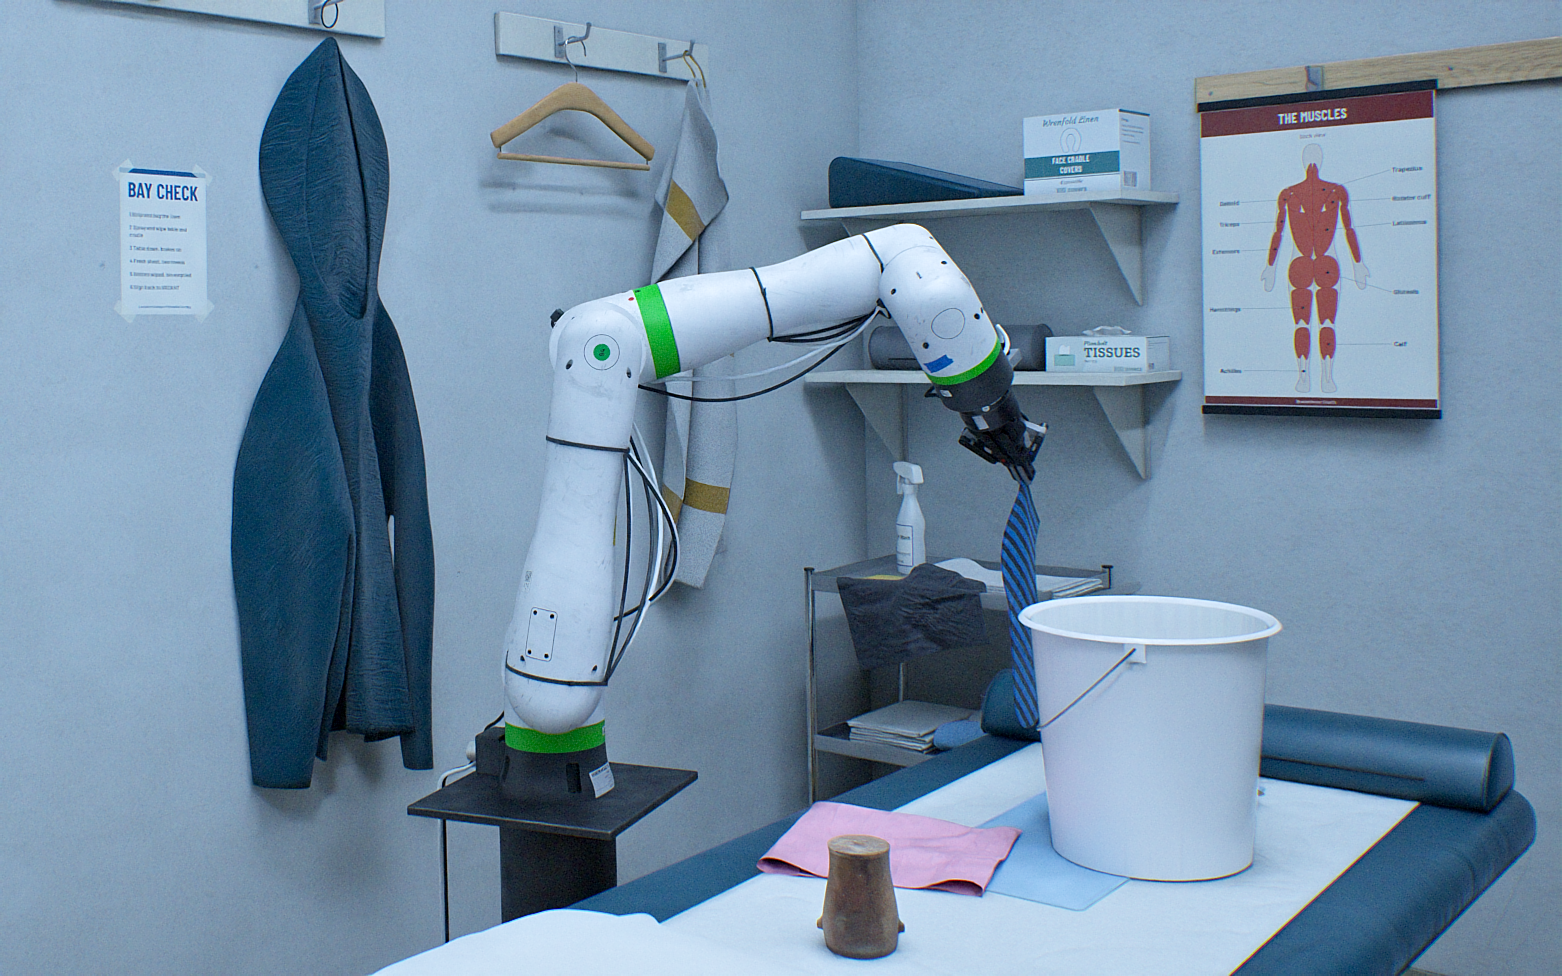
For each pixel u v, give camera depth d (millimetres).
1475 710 3021
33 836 2313
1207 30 3308
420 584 2625
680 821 3360
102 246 2396
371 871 2762
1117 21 3431
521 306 3029
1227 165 3246
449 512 2895
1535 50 2911
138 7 2441
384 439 2733
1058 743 1867
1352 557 3155
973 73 3653
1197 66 3323
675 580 3259
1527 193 2940
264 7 2588
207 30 2530
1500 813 2045
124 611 2420
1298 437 3215
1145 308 3410
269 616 2558
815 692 3462
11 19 2293
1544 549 2939
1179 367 3366
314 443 2553
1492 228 2979
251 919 2583
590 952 1363
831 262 2223
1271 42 3226
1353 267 3097
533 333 3051
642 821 3273
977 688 3692
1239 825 1813
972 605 3202
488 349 2966
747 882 1836
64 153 2352
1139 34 3401
